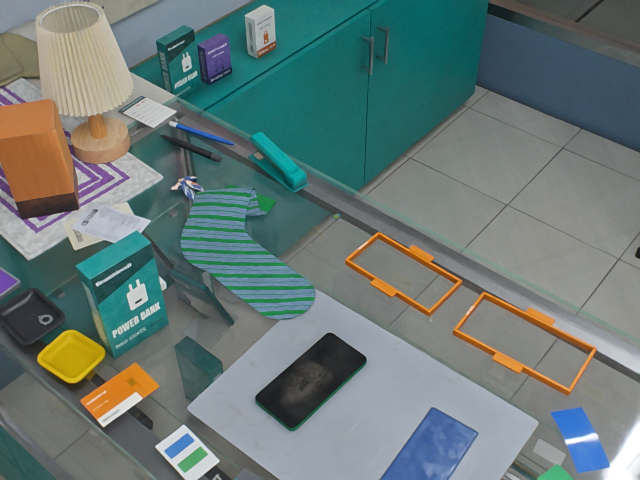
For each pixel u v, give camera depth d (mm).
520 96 3075
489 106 3083
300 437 961
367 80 2344
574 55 2822
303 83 2090
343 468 931
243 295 1127
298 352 1053
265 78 1951
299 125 2166
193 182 1300
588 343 1050
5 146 1141
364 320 1092
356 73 2277
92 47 1186
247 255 1184
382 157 2652
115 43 1241
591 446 948
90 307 1002
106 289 968
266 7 1973
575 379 1009
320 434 964
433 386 1013
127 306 1012
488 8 2948
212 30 2109
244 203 1252
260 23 1952
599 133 2935
